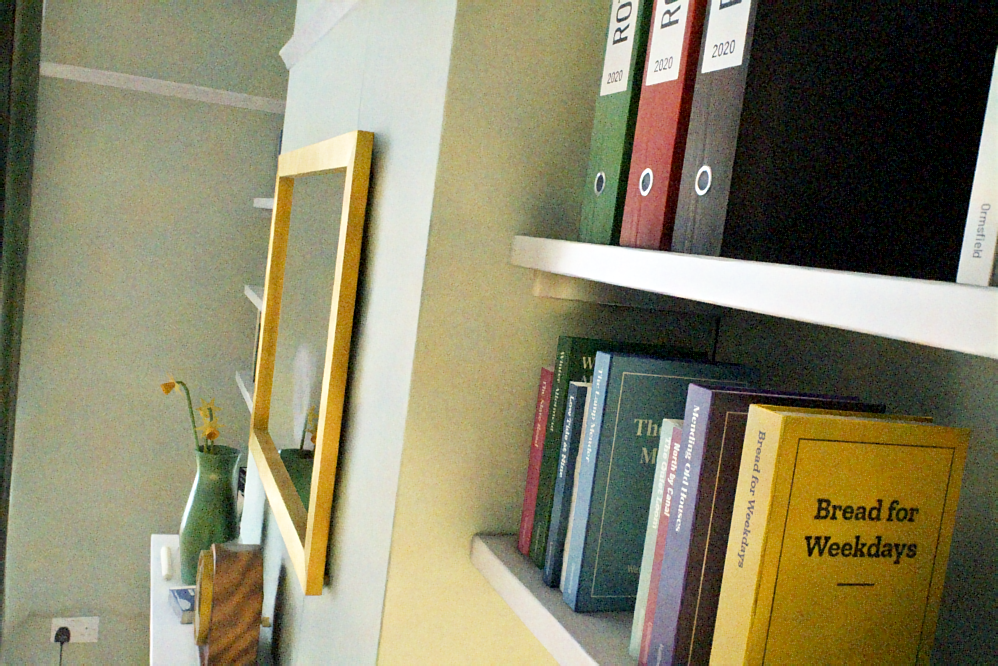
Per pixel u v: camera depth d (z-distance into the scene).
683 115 0.769
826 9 0.695
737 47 0.696
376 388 1.175
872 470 0.656
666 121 0.784
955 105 0.744
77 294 3.220
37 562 3.292
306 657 1.443
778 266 0.600
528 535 1.019
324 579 1.335
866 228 0.732
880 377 0.893
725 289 0.651
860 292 0.528
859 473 0.652
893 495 0.665
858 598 0.667
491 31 1.011
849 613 0.666
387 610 1.060
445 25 1.028
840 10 0.699
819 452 0.639
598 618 0.876
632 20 0.858
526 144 1.040
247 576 1.644
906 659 0.688
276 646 1.715
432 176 1.023
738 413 0.713
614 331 1.104
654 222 0.788
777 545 0.638
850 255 0.731
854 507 0.655
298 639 1.519
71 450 3.280
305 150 1.679
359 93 1.446
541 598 0.907
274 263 2.027
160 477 3.387
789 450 0.631
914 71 0.727
